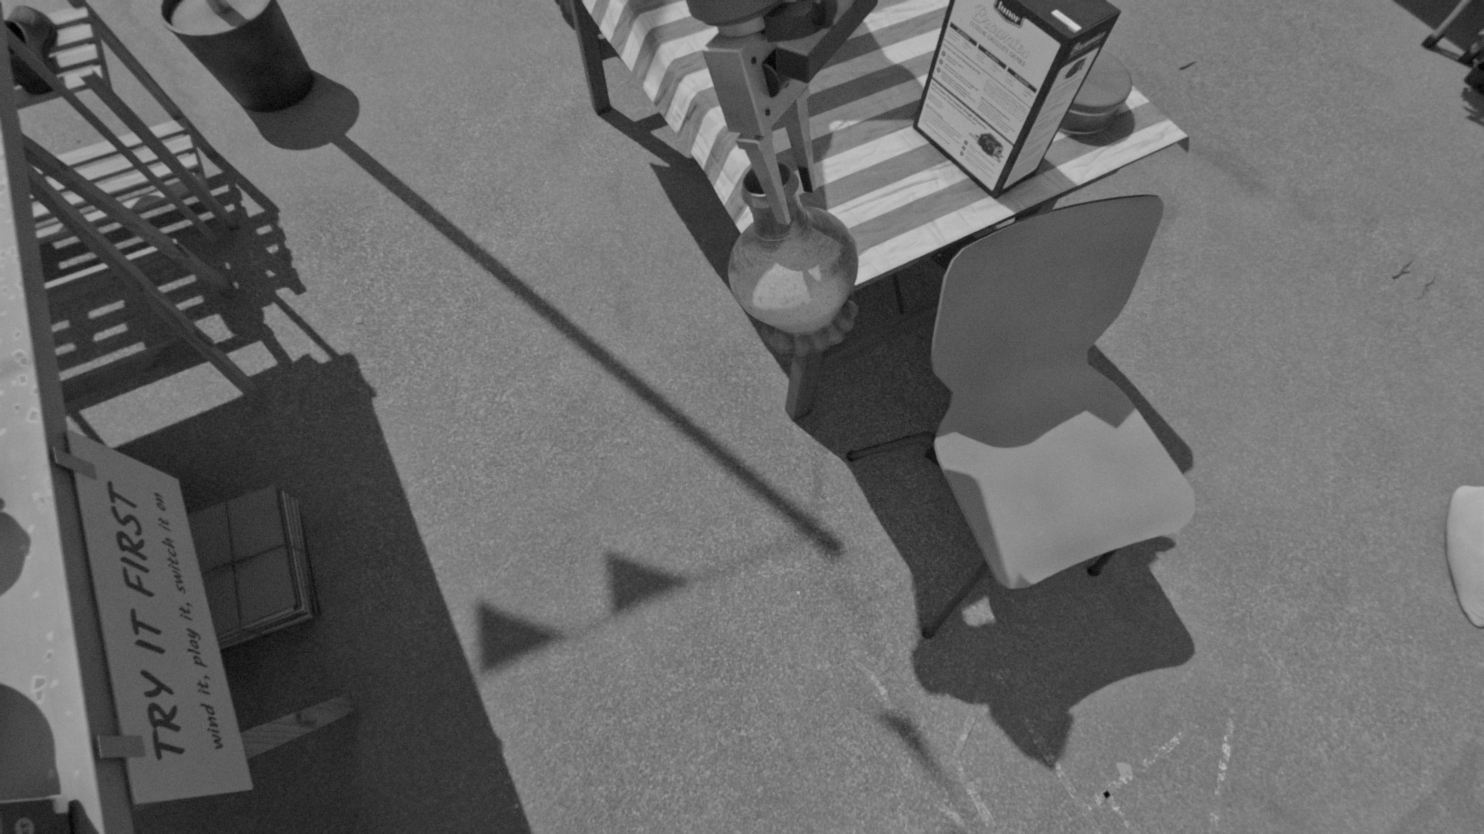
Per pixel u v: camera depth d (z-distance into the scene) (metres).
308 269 1.896
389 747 1.403
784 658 1.505
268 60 2.009
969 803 1.395
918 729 1.452
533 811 1.364
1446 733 1.480
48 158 1.283
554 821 1.358
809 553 1.605
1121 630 1.552
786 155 1.128
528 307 1.865
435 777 1.383
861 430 1.743
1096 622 1.558
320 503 1.616
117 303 1.830
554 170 2.075
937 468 1.706
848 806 1.386
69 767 0.708
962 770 1.418
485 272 1.909
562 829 1.352
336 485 1.636
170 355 1.530
